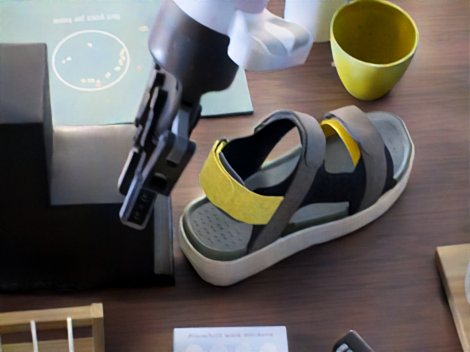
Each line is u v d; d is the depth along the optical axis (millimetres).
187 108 875
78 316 1029
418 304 1137
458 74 1343
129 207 924
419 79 1334
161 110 895
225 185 1074
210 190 1086
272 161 1182
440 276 1160
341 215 1160
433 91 1323
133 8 1376
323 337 1106
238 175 1075
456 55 1363
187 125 868
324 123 1198
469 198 1226
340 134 1172
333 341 1104
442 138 1278
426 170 1247
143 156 906
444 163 1255
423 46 1370
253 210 1085
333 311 1126
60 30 1344
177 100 869
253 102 1295
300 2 1330
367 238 1184
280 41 837
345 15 1304
